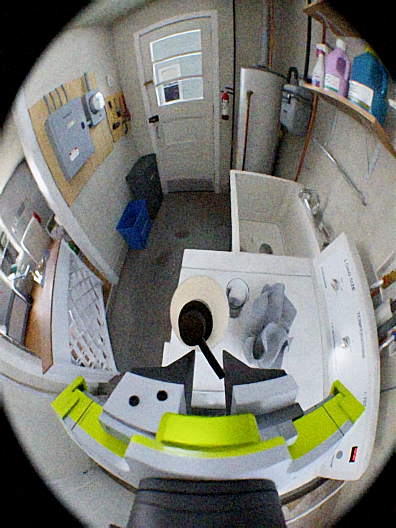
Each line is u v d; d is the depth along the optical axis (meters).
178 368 0.081
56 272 0.641
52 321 0.466
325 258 0.392
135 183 1.427
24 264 1.207
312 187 0.703
